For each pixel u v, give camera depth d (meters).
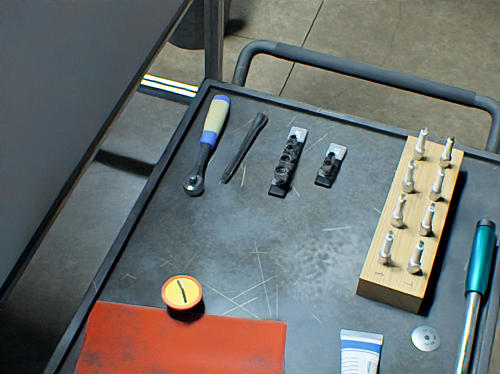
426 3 2.924
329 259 1.200
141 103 2.543
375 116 2.540
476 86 2.648
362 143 1.352
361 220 1.249
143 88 2.301
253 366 1.075
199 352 1.092
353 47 2.748
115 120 1.542
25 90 1.133
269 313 1.139
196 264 1.187
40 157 1.237
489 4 2.939
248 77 2.634
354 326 1.129
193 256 1.196
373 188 1.290
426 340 1.115
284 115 1.387
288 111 1.394
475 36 2.815
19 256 1.257
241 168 1.308
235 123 1.371
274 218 1.246
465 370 1.066
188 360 1.079
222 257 1.197
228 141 1.345
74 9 1.210
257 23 2.812
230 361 1.081
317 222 1.244
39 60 1.148
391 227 1.190
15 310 2.053
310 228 1.236
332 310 1.145
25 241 1.264
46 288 2.099
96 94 1.380
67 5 1.184
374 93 2.607
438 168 1.267
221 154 1.326
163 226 1.229
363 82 2.638
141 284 1.162
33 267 2.139
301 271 1.185
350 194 1.281
